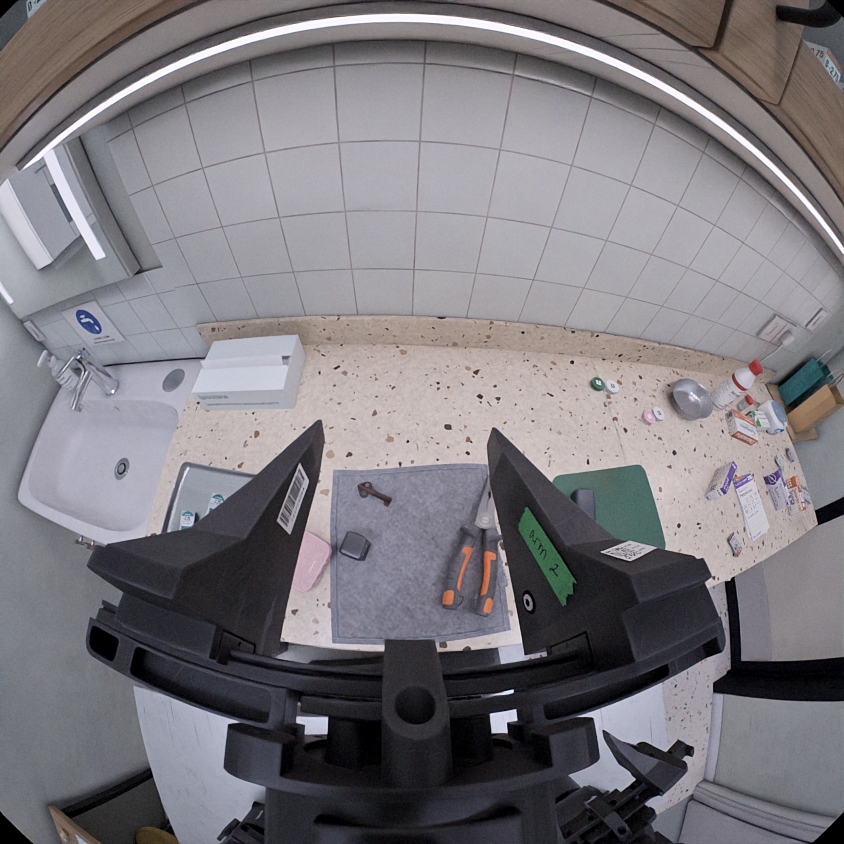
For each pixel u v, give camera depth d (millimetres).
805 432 559
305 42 140
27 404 415
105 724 343
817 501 534
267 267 426
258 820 133
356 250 415
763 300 394
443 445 484
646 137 225
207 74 155
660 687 285
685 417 532
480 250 417
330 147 276
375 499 430
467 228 385
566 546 65
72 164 153
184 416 481
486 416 516
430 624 344
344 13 71
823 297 313
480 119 249
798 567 609
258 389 450
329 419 497
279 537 77
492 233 390
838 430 465
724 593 1024
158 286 416
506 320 541
